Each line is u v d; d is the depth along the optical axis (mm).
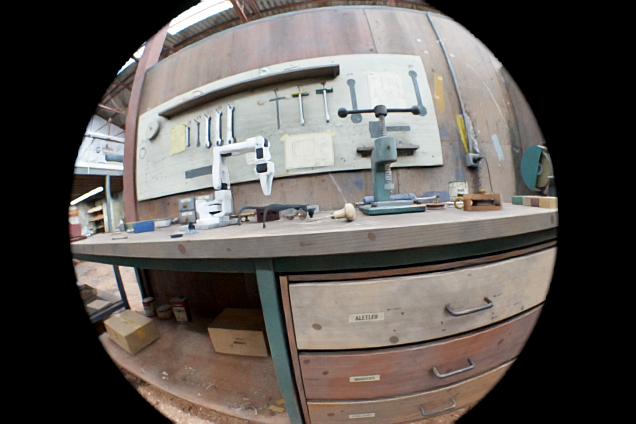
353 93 1004
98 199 6074
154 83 1162
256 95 1066
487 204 412
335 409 427
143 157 1206
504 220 304
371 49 973
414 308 373
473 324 360
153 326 898
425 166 1023
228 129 1076
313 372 417
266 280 403
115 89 5017
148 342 827
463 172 995
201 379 657
